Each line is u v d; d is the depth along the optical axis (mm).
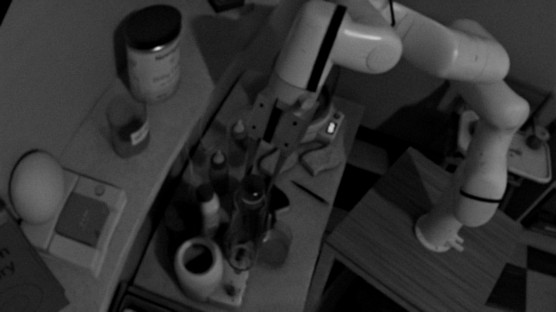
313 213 1232
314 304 1511
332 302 1881
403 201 1356
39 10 286
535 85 2186
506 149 1010
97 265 423
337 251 1192
